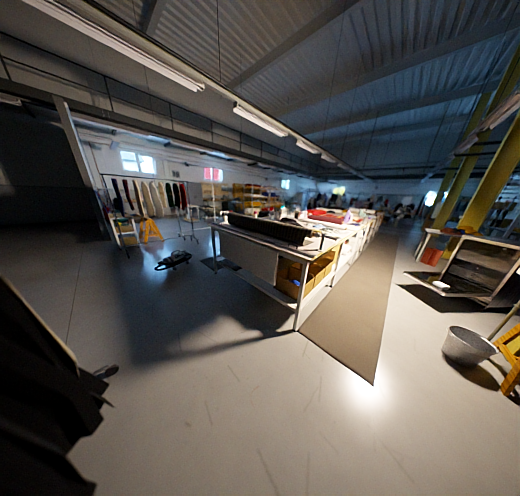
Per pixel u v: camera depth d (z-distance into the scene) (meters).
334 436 0.915
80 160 3.265
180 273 2.595
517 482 0.794
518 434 0.962
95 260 2.887
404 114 9.406
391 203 14.432
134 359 1.267
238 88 7.135
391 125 10.744
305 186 17.247
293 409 1.021
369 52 5.470
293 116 10.204
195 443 0.864
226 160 9.250
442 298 2.290
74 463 0.782
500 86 4.519
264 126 3.229
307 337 1.539
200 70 1.994
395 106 8.504
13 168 4.413
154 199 3.204
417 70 6.116
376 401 1.084
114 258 3.006
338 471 0.799
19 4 3.873
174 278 2.441
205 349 1.377
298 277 1.917
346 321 1.764
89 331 1.488
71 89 4.746
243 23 4.745
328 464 0.818
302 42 4.834
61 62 4.502
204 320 1.683
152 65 1.779
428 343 1.549
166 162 7.019
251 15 4.563
